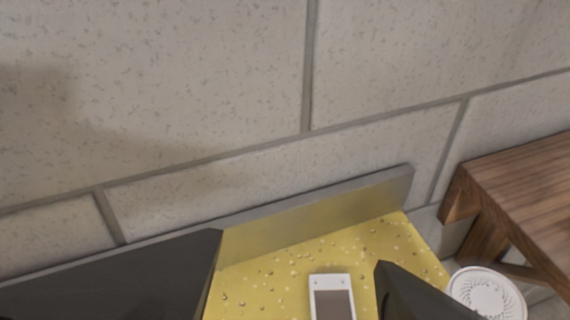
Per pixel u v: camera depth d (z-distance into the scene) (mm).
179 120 350
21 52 268
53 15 260
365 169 499
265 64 344
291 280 482
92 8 266
